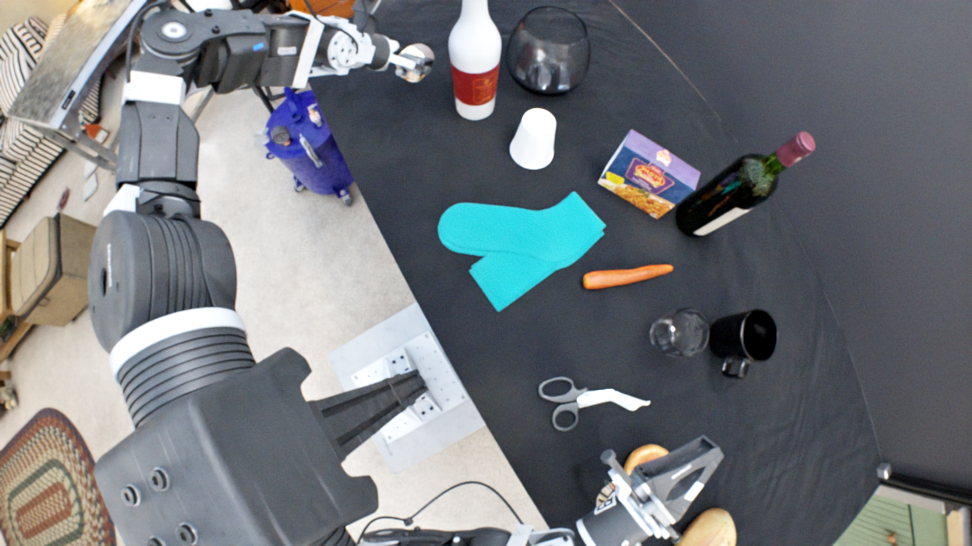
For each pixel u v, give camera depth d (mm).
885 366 452
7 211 1397
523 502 1238
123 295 150
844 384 529
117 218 156
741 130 602
